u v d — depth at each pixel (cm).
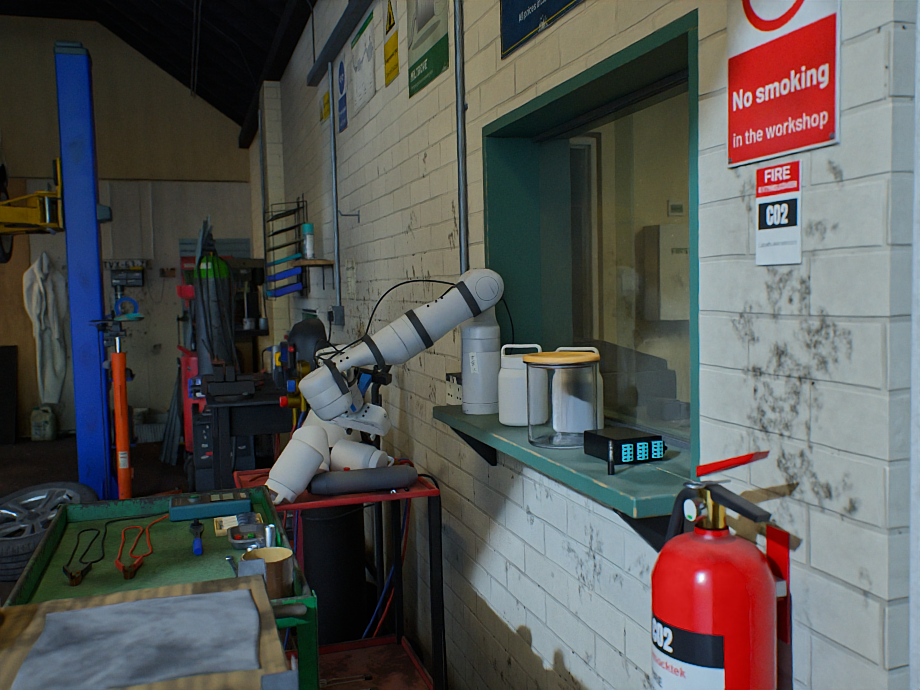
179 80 806.8
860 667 95.0
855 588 95.1
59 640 95.1
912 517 87.2
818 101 96.6
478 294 189.4
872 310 90.9
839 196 94.7
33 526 412.0
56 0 735.0
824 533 99.3
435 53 236.0
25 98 789.5
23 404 801.4
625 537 144.8
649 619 138.4
